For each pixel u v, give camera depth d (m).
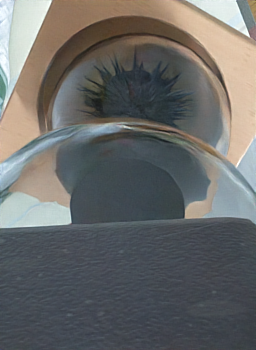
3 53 0.374
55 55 0.207
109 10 0.201
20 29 0.387
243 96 0.215
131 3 0.200
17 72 0.392
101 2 0.200
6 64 0.377
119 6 0.200
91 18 0.202
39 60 0.207
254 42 0.217
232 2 0.490
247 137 0.221
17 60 0.390
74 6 0.200
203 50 0.217
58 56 0.217
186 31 0.205
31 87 0.211
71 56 0.217
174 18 0.203
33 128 0.218
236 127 0.220
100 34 0.214
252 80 0.212
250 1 0.515
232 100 0.215
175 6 0.201
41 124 0.220
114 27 0.213
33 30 0.392
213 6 0.479
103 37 0.214
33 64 0.208
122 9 0.201
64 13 0.201
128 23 0.212
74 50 0.216
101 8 0.201
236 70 0.211
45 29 0.203
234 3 0.492
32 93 0.212
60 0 0.199
